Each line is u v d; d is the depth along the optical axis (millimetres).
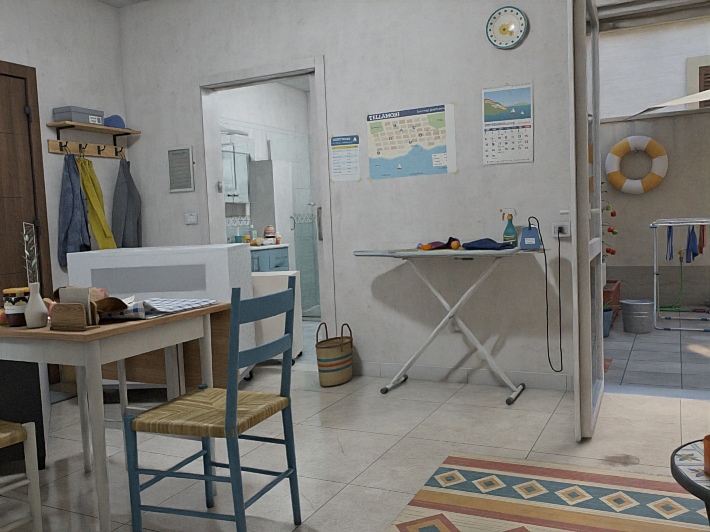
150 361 2808
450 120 4009
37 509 2033
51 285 4544
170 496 2563
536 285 3865
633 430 3092
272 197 6557
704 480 1498
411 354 4261
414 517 2285
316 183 4557
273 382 4329
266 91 6969
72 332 1991
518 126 3826
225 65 4713
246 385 4280
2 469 2939
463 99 3963
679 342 5038
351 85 4285
